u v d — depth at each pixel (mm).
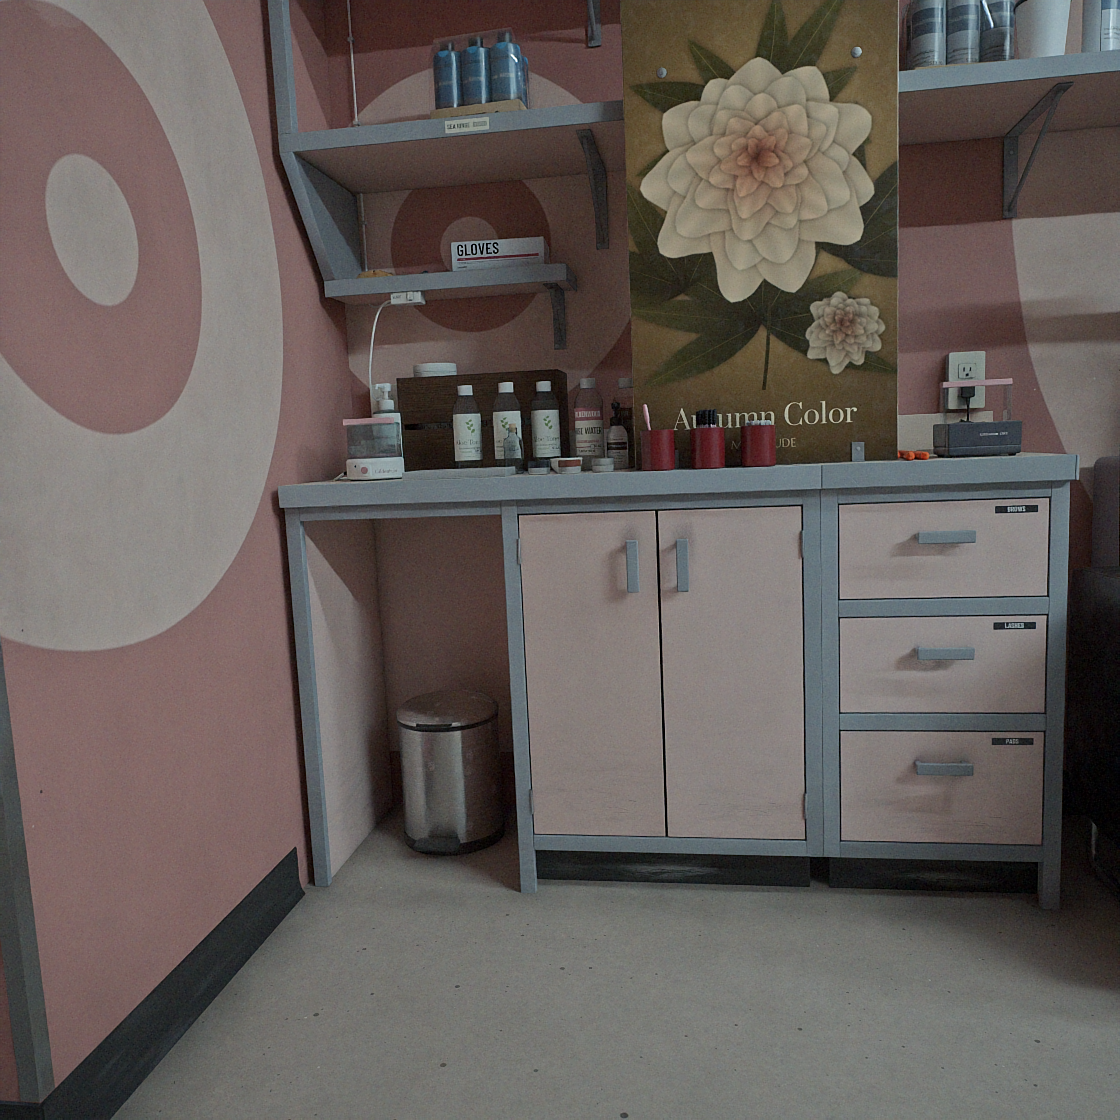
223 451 1641
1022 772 1681
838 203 1661
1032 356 2008
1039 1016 1400
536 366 2172
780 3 1633
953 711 1685
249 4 1778
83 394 1273
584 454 1892
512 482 1729
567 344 2155
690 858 1857
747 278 1701
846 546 1676
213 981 1555
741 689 1739
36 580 1175
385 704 2308
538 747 1814
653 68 1678
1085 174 1947
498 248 2009
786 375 1713
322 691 1933
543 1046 1382
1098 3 1692
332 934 1730
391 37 2125
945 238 2004
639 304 1736
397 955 1649
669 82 1677
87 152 1293
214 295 1623
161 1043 1404
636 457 1774
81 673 1255
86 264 1285
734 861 1844
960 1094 1245
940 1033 1371
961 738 1689
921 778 1710
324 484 1786
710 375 1733
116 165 1357
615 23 2048
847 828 1742
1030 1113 1205
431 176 2062
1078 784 1811
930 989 1479
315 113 2075
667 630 1745
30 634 1162
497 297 2165
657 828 1799
